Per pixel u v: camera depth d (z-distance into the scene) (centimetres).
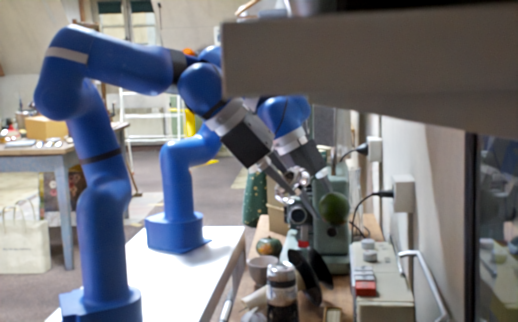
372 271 100.6
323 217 138.3
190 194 165.4
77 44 103.9
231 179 631.3
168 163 161.9
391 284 98.1
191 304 129.0
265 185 254.6
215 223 470.8
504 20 14.7
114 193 111.3
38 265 379.1
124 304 111.4
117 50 104.7
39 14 754.2
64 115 106.3
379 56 15.1
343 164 167.1
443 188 101.8
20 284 363.1
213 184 610.8
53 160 369.3
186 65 110.5
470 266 81.0
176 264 153.7
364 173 261.7
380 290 95.8
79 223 109.9
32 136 410.1
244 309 134.2
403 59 15.0
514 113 27.1
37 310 324.8
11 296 345.8
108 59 104.3
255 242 180.4
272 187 186.6
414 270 134.6
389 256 111.0
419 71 15.1
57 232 465.9
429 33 14.9
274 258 149.2
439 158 104.3
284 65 15.3
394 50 15.0
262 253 164.6
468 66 15.0
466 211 80.5
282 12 223.6
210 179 635.6
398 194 130.7
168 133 832.1
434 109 27.3
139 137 823.8
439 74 15.0
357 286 94.5
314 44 15.1
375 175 214.3
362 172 272.5
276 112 137.4
